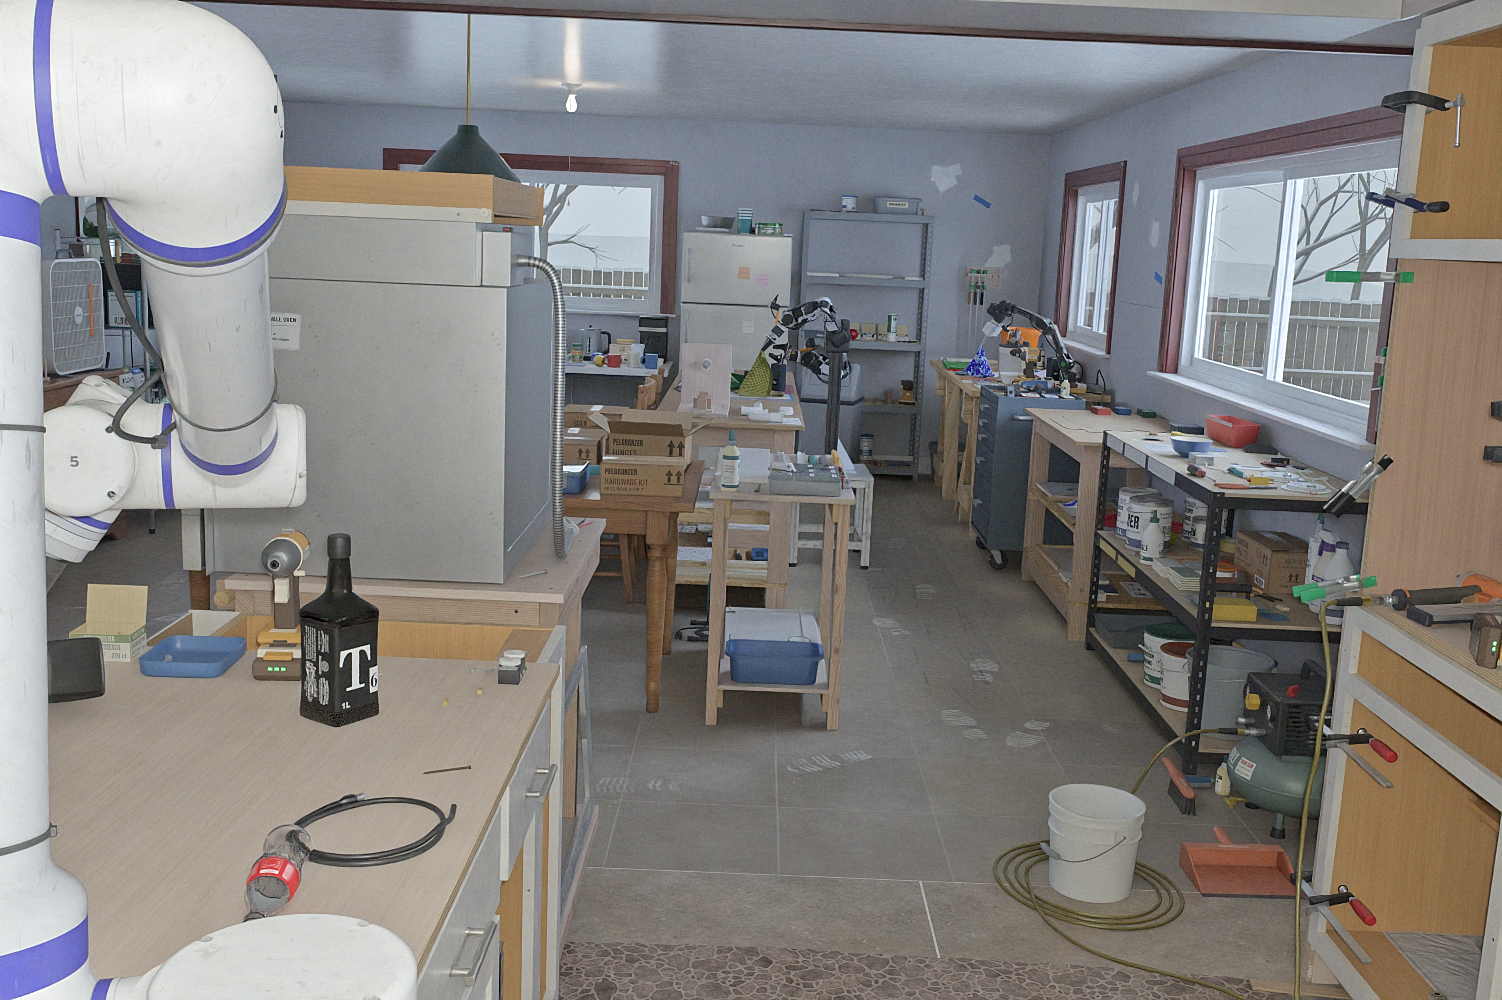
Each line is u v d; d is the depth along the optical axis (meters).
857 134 10.077
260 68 0.861
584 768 3.578
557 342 2.899
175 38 0.823
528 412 3.095
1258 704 4.179
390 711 2.142
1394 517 3.100
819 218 9.827
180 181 0.855
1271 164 5.825
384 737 2.033
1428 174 2.972
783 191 10.147
